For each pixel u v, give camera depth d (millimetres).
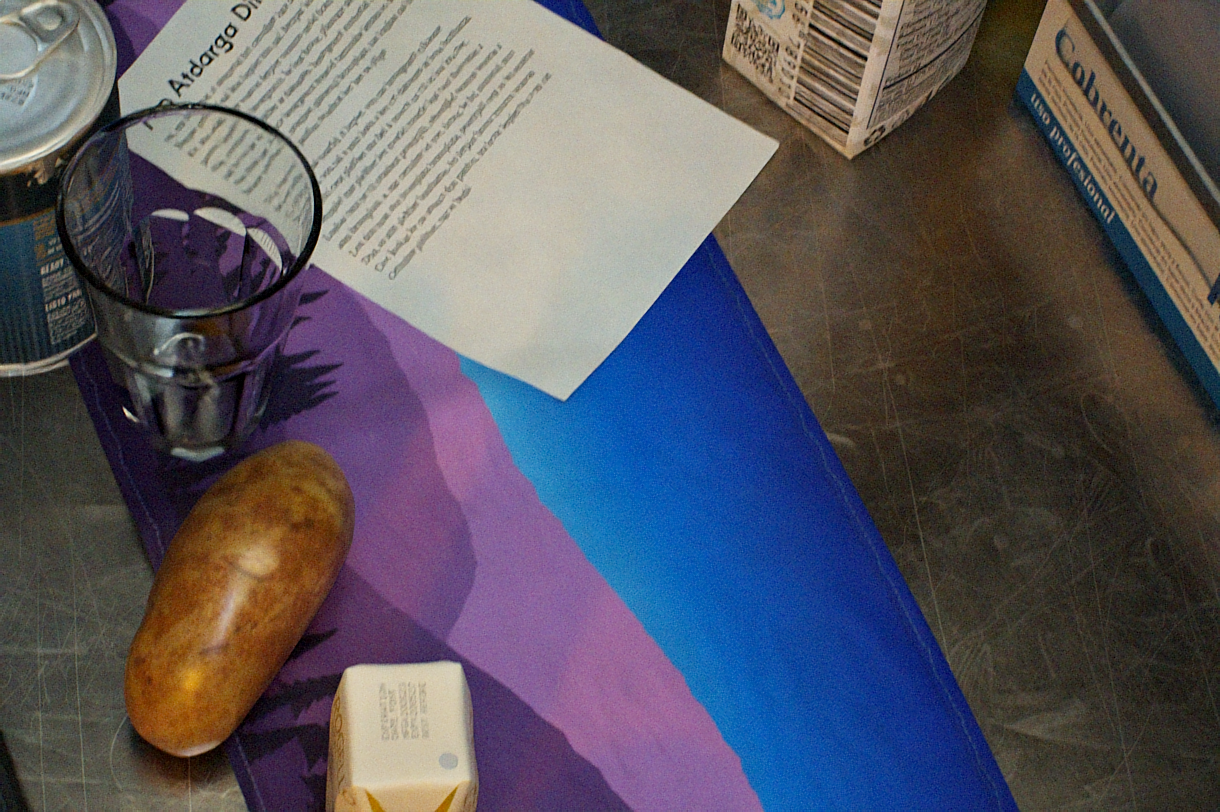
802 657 911
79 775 863
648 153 1015
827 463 953
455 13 1040
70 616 892
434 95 1019
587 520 930
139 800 861
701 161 1017
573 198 1001
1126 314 1001
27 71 867
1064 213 1023
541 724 888
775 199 1012
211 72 1013
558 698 894
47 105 862
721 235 1001
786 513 940
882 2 950
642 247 992
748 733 894
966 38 1018
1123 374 987
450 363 957
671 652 907
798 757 892
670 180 1010
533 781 878
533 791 876
